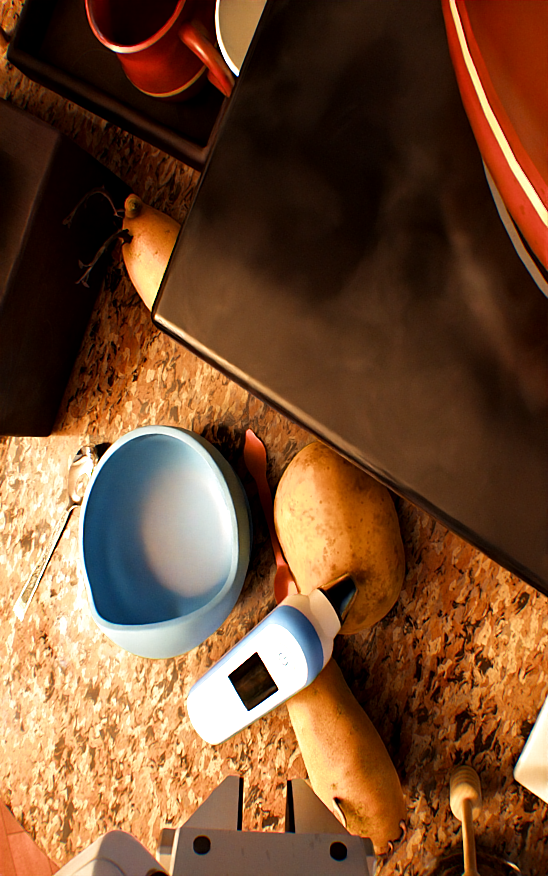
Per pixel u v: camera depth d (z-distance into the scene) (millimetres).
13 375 412
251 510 437
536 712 384
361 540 359
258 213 244
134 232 407
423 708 403
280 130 242
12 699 492
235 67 326
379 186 231
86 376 474
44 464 484
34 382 436
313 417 237
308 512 359
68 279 428
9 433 431
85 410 474
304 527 362
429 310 226
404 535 408
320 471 362
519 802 386
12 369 409
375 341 231
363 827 359
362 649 415
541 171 127
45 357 437
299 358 239
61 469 480
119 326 466
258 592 435
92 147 475
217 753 443
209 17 380
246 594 437
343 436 234
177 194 454
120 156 468
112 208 443
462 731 396
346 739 363
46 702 483
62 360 458
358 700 415
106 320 470
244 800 437
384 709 410
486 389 220
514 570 219
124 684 464
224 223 248
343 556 358
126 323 465
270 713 432
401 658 408
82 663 474
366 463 232
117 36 400
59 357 453
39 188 371
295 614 331
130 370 464
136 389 462
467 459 222
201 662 446
